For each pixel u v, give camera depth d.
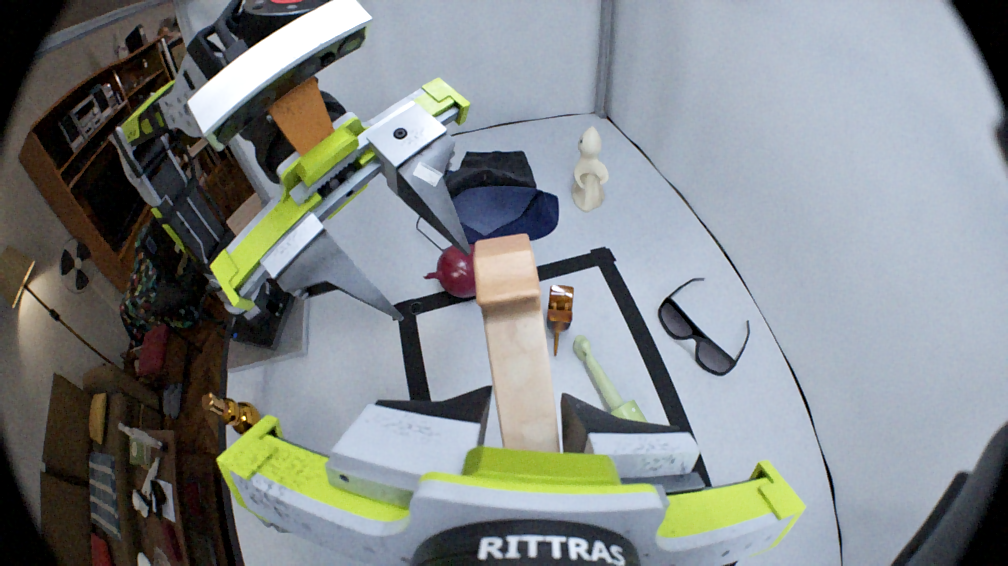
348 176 0.173
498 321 0.142
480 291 0.131
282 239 0.151
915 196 0.124
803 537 0.246
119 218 1.119
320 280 0.150
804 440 0.344
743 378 0.425
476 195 0.623
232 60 0.081
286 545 0.311
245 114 0.094
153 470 0.568
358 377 0.473
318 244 0.150
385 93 0.666
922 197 0.112
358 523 0.062
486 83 0.724
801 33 0.194
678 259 0.557
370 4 0.466
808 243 0.343
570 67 0.731
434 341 0.501
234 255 0.142
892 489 0.131
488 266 0.138
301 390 0.461
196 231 0.314
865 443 0.223
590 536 0.051
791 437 0.354
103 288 1.064
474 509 0.055
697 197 0.598
